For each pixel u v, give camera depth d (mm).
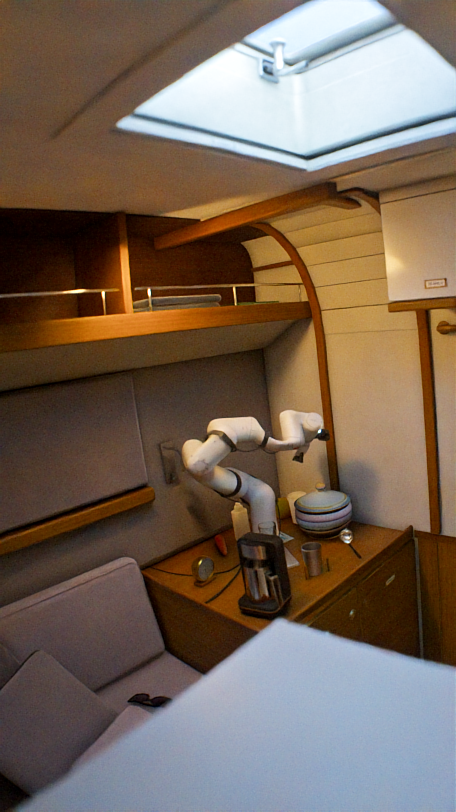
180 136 896
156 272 1852
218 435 1552
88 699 1182
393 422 1958
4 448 1319
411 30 584
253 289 2283
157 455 1836
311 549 1742
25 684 1071
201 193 1316
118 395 1658
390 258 1528
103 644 1474
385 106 1065
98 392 1594
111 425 1632
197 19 506
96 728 1118
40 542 1435
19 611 1282
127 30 499
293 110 1188
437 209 1411
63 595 1406
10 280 1387
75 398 1523
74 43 499
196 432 1994
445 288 1437
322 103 1162
